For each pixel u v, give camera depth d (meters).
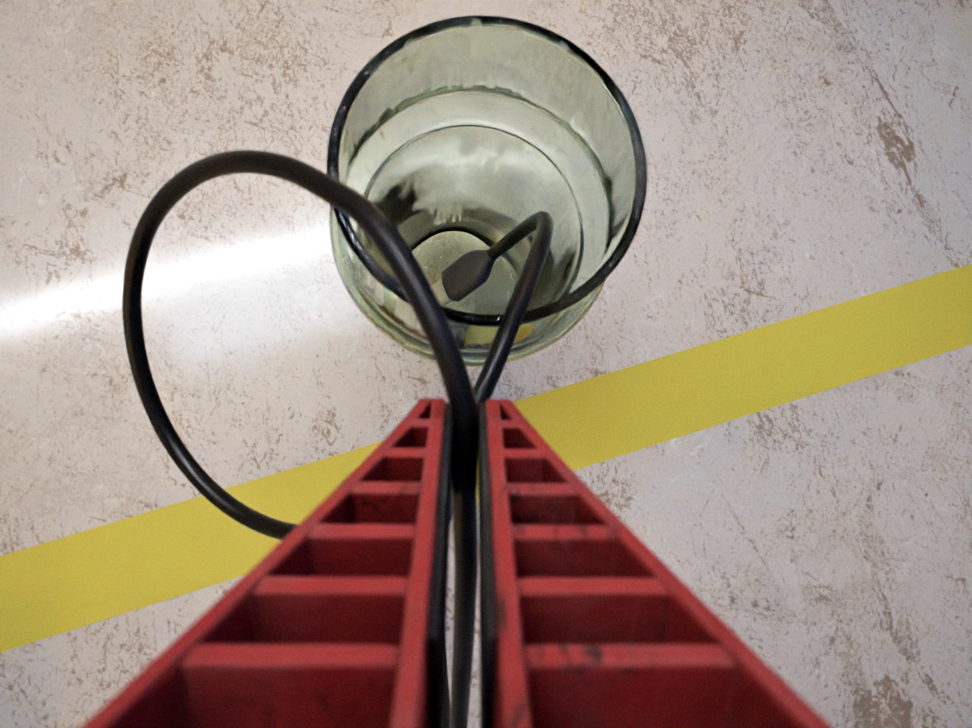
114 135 0.289
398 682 0.064
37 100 0.288
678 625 0.077
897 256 0.316
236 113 0.295
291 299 0.289
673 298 0.304
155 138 0.291
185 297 0.285
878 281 0.314
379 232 0.118
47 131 0.287
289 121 0.297
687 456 0.297
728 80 0.318
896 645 0.296
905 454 0.306
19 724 0.261
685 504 0.294
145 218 0.158
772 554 0.296
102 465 0.274
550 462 0.104
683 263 0.306
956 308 0.316
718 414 0.300
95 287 0.282
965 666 0.298
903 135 0.323
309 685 0.067
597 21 0.315
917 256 0.317
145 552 0.272
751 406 0.302
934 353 0.313
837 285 0.312
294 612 0.077
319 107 0.299
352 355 0.288
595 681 0.068
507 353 0.157
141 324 0.175
